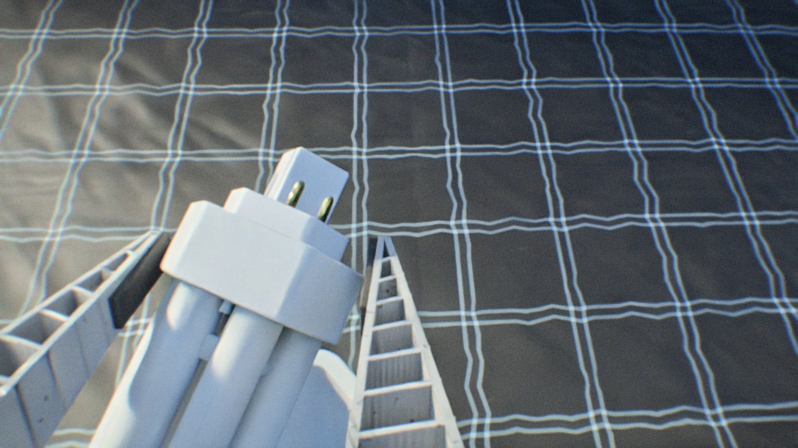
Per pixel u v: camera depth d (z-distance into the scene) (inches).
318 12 17.46
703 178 14.48
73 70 16.00
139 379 5.32
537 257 13.20
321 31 17.02
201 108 15.35
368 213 13.72
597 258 13.22
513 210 13.85
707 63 16.68
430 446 3.80
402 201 13.92
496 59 16.55
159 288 12.59
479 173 14.41
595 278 12.95
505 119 15.36
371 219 13.64
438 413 3.94
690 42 17.14
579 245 13.39
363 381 4.12
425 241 13.35
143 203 13.74
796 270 13.16
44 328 4.91
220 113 15.27
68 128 14.90
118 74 15.95
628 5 17.97
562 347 12.08
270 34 16.91
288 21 17.22
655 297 12.73
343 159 14.55
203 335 5.48
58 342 4.51
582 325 12.35
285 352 5.82
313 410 8.61
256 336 5.37
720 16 17.81
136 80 15.84
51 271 12.75
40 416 4.30
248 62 16.28
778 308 12.65
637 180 14.40
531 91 15.92
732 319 12.49
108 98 15.47
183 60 16.28
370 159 14.57
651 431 11.20
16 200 13.71
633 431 11.20
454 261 13.10
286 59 16.38
